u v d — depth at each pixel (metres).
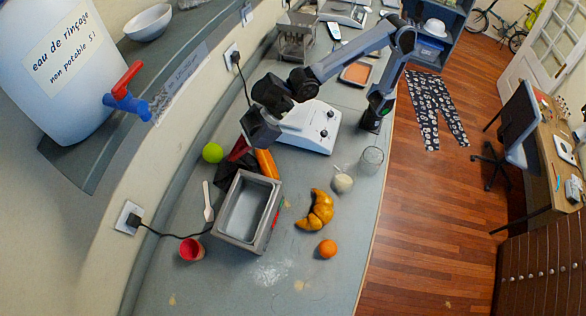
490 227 1.536
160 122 0.561
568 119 1.176
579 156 1.018
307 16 0.929
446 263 1.425
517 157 1.323
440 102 2.141
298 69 0.543
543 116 1.169
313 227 0.640
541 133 1.096
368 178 0.754
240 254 0.634
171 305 0.544
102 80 0.206
